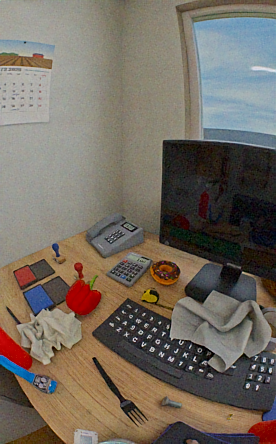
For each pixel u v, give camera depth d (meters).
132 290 0.450
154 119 0.714
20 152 0.483
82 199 0.787
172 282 0.454
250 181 0.305
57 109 0.538
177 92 0.588
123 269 0.518
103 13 0.399
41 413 0.100
